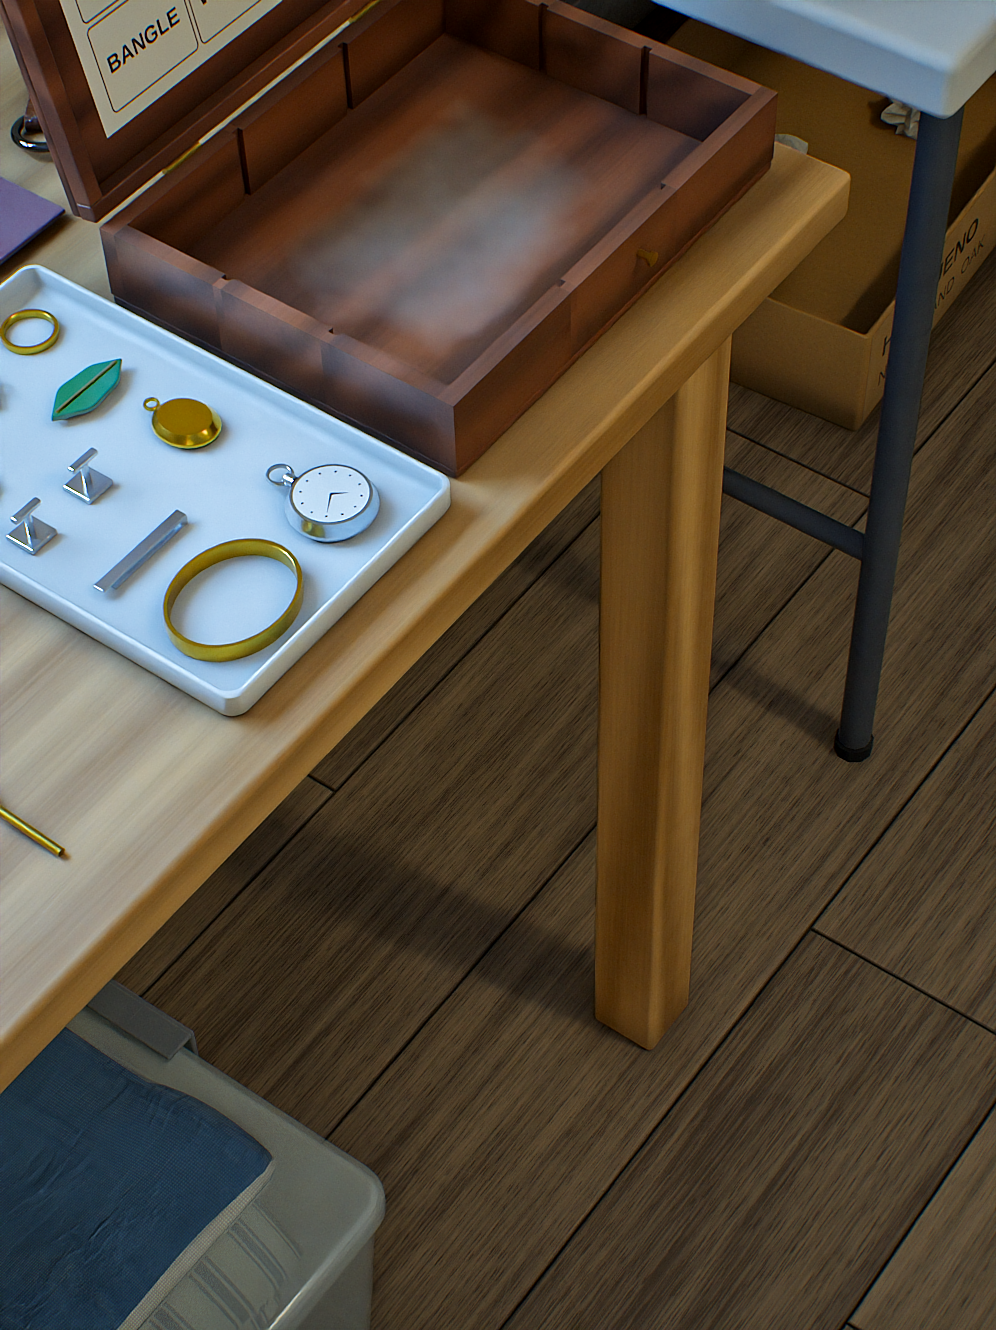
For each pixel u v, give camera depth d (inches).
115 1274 56.88
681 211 45.83
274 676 40.23
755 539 81.48
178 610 41.36
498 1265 65.46
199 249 46.94
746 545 81.32
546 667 78.29
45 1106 59.74
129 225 45.12
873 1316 64.29
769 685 77.59
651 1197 66.59
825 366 83.04
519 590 80.35
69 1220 57.83
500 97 49.60
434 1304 64.81
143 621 41.22
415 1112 68.40
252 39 47.26
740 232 47.20
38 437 44.01
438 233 47.05
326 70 48.06
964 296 88.58
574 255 46.56
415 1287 65.13
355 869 73.59
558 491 43.64
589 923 72.17
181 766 39.49
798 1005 70.24
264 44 47.56
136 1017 61.06
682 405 50.18
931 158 58.05
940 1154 67.17
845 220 91.09
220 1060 69.60
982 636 78.62
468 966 71.35
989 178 85.99
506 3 49.37
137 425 44.13
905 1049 69.25
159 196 45.52
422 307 45.77
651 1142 67.63
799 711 76.91
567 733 76.60
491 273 46.30
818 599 79.77
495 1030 69.98
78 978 37.31
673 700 57.69
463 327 45.40
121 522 42.65
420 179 48.06
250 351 44.60
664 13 99.52
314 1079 69.14
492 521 42.66
